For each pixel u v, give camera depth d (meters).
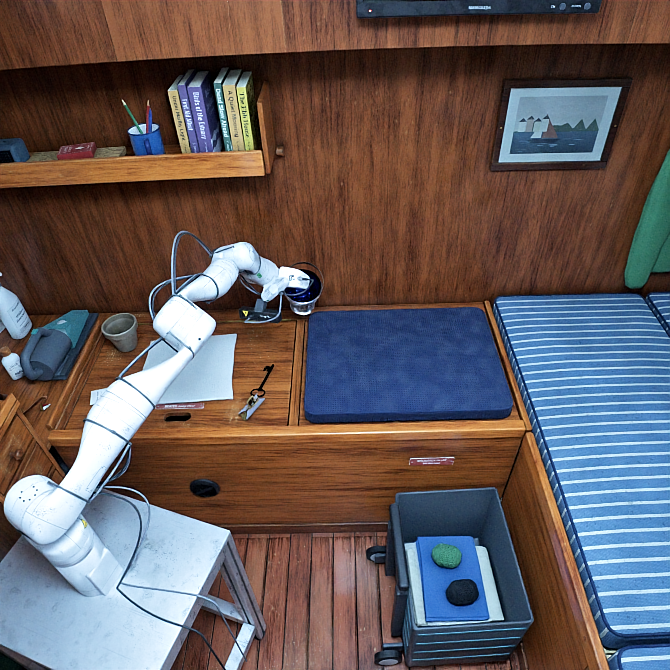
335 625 1.601
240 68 1.337
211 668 1.522
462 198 1.591
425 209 1.617
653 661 0.982
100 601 1.051
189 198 1.590
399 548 1.320
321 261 1.750
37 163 1.316
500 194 1.581
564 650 1.187
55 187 1.562
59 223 1.647
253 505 1.711
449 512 1.601
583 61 1.321
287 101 1.395
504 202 1.599
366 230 1.668
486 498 1.552
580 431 1.382
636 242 1.616
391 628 1.511
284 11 0.991
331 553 1.771
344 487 1.635
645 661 0.983
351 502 1.698
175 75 1.347
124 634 1.003
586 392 1.476
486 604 1.444
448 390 1.497
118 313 1.891
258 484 1.623
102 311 1.898
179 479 1.606
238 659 1.415
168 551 1.127
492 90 1.373
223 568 1.228
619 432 1.369
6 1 0.971
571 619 1.148
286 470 1.570
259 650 1.556
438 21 1.003
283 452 1.506
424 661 1.426
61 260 1.744
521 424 1.434
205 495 1.650
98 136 1.456
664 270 1.695
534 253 1.726
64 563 0.951
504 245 1.706
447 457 1.523
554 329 1.679
